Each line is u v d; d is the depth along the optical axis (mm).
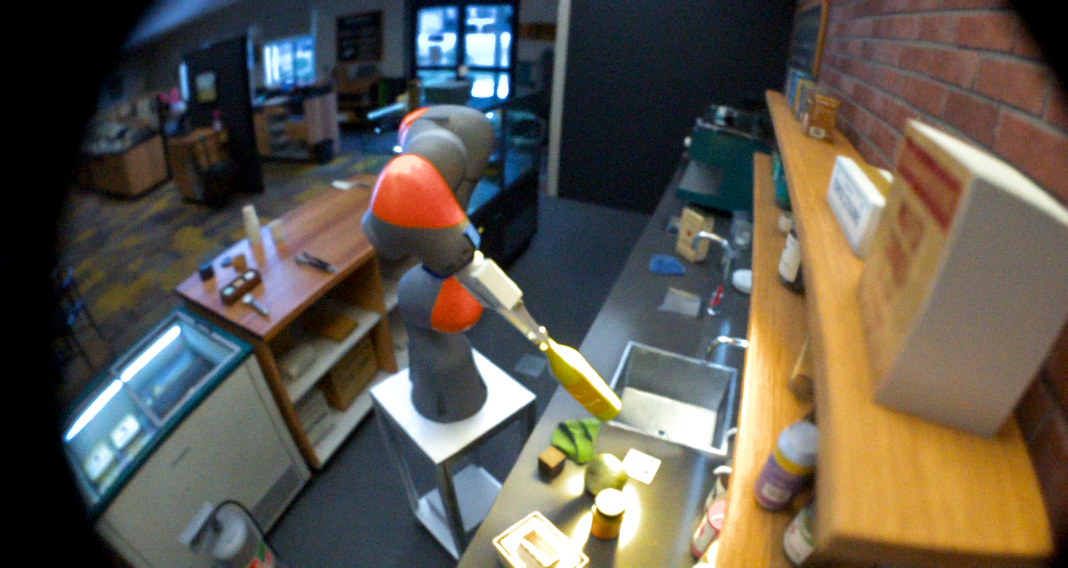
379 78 6554
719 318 1778
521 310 847
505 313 895
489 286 790
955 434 300
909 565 238
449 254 747
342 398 2187
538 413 2529
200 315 1642
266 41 6645
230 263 1804
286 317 1559
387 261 2664
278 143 5816
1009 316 243
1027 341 242
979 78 449
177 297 3035
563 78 4164
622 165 4487
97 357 2299
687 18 3490
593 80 4091
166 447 1093
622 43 3805
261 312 1528
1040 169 318
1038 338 236
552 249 3971
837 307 439
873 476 271
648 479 1179
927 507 246
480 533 1016
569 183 4773
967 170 223
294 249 1941
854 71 1237
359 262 1920
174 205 4628
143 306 2883
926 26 634
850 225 568
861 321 418
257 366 1513
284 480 1743
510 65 5995
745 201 2422
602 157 4505
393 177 665
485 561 958
